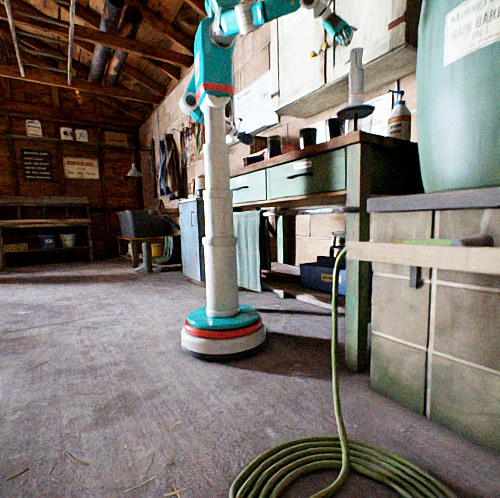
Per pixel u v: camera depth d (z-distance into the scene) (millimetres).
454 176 793
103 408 962
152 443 802
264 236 1469
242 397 999
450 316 789
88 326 1751
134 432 847
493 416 730
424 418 869
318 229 1965
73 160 4986
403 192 1302
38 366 1267
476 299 736
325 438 782
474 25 693
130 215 4032
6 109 4405
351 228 1094
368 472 675
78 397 1028
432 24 805
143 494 652
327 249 1917
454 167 787
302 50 1581
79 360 1311
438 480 664
